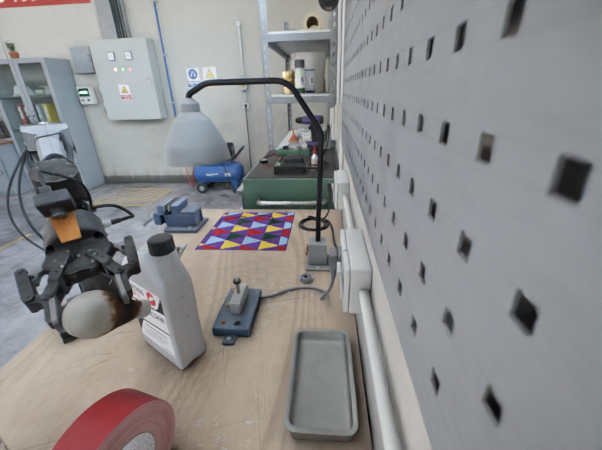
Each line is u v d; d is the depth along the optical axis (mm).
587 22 62
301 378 532
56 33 4056
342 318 673
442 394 137
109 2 3798
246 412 483
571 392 66
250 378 540
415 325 226
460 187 120
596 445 60
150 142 4558
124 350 607
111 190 4513
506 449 89
